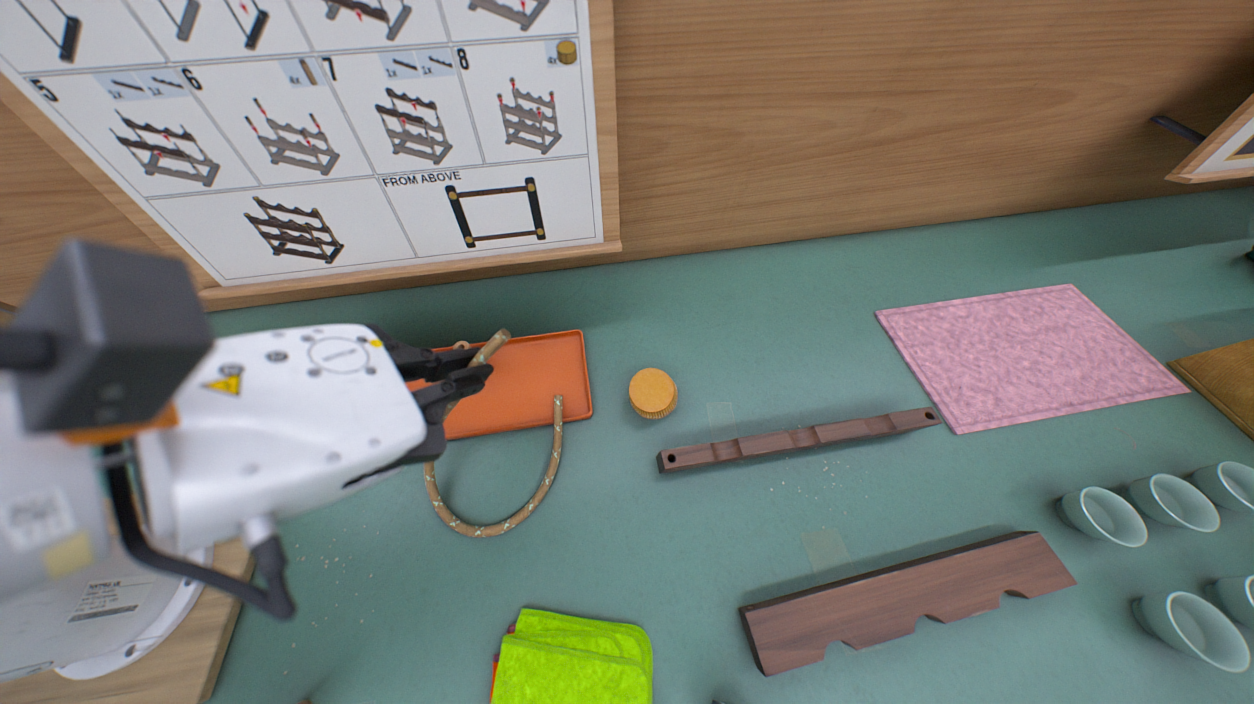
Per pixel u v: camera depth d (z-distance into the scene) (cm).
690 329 49.1
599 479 38.7
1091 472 38.6
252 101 25.7
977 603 31.0
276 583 13.6
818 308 50.8
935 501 37.2
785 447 36.1
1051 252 56.3
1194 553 34.5
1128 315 49.6
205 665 29.8
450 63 25.8
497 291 53.2
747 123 38.3
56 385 8.5
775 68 33.7
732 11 29.2
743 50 31.9
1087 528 33.7
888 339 47.9
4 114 27.8
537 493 37.1
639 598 33.0
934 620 31.3
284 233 32.5
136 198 28.8
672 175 42.8
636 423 42.0
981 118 42.4
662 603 32.8
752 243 57.0
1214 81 42.8
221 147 27.3
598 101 28.9
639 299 52.1
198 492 12.7
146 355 9.2
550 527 36.3
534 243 36.8
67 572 11.2
